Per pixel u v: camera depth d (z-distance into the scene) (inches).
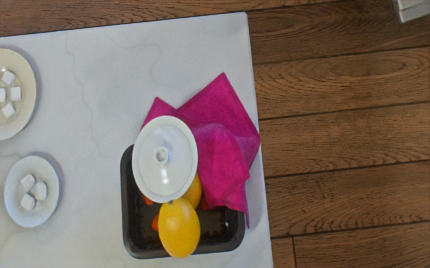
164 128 41.49
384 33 85.98
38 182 45.45
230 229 43.74
